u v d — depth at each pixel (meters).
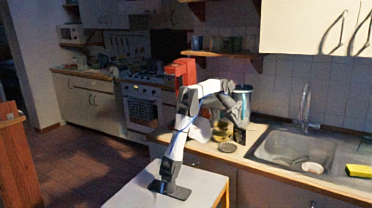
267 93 1.720
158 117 2.890
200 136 1.511
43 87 3.757
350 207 1.071
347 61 1.424
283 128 1.601
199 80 1.984
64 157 3.175
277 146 1.624
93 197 2.464
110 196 2.465
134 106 2.957
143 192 1.168
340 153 1.328
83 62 3.431
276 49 1.285
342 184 1.099
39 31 3.604
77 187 2.617
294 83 1.608
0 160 1.911
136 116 2.986
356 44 1.104
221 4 1.718
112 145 3.401
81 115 3.723
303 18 1.182
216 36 1.637
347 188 1.081
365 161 1.261
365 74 1.397
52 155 3.233
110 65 3.660
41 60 3.680
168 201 1.106
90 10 3.336
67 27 3.635
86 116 3.662
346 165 1.190
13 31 3.398
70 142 3.537
